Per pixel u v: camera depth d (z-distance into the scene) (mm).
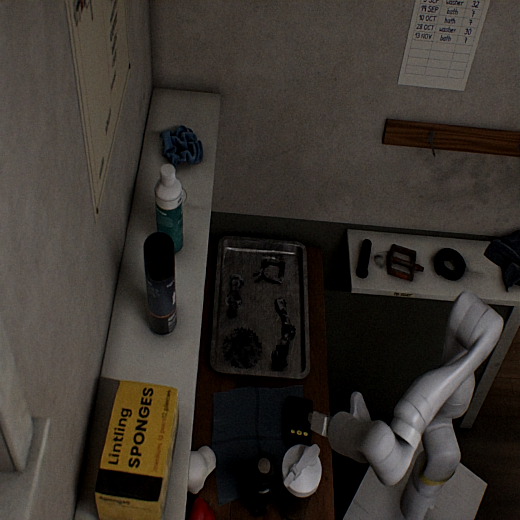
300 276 2198
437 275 2157
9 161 756
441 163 2065
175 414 1211
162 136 1707
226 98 1925
